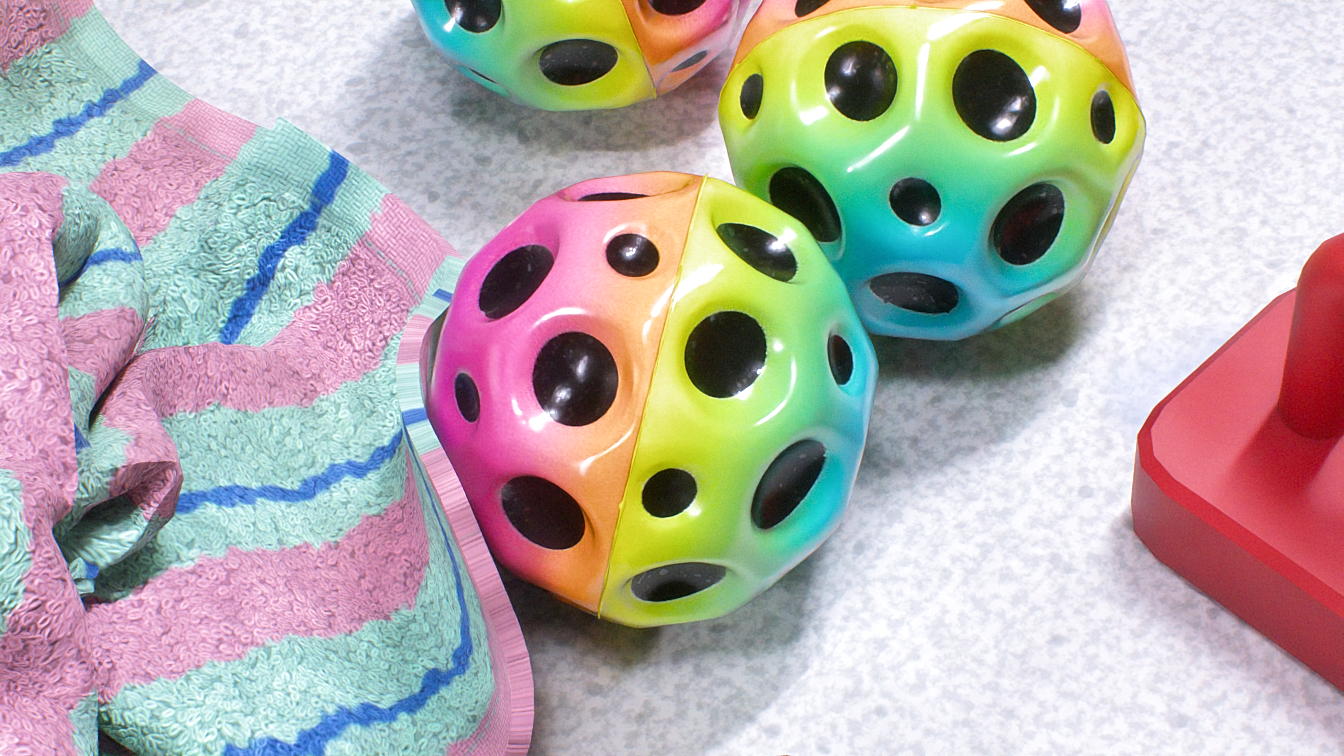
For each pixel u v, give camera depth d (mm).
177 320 502
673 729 464
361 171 511
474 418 444
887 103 464
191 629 451
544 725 466
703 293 432
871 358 453
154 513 447
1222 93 542
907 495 490
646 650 474
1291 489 459
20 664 416
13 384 436
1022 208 472
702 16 517
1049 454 493
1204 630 469
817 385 437
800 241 453
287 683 451
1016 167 461
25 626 412
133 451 442
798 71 470
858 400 446
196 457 476
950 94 462
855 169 463
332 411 501
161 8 574
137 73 554
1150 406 498
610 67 521
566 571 444
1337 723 457
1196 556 467
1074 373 503
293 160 507
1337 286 436
